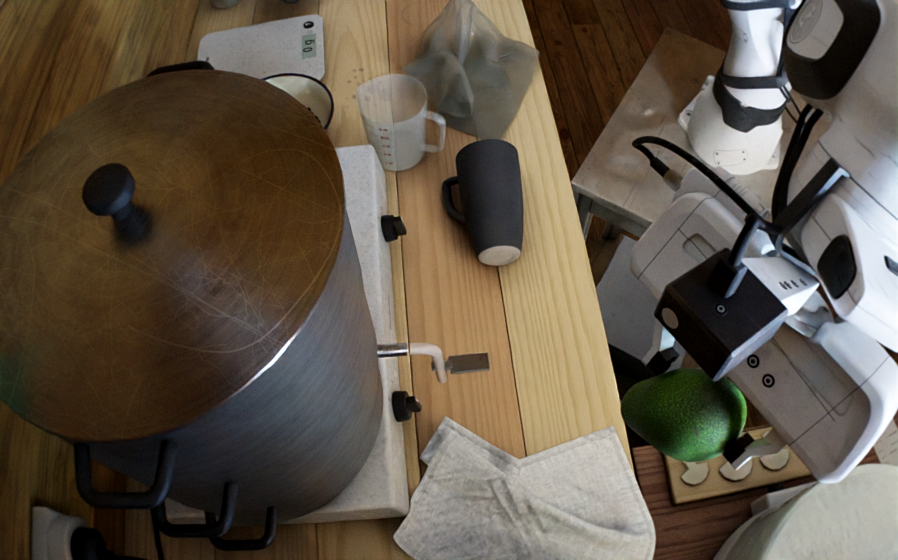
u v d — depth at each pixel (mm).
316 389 433
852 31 305
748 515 836
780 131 970
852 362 320
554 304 849
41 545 497
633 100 1107
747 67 871
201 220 380
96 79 740
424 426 773
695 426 405
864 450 322
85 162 405
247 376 349
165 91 449
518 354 816
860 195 293
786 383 361
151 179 395
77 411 334
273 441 428
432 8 1135
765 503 782
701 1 2537
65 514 577
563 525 690
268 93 449
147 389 340
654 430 429
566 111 2210
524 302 850
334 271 396
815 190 307
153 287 359
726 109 949
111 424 333
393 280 867
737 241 248
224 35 1088
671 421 416
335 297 409
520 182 871
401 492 691
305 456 492
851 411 330
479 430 770
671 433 417
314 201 400
